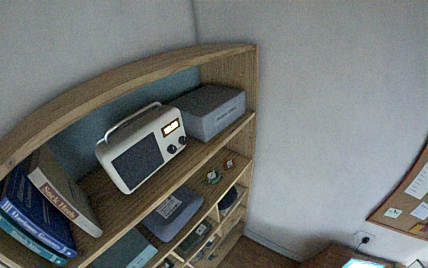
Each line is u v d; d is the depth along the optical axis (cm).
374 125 39.7
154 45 57.0
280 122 68.9
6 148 12.2
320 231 84.3
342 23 31.6
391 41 22.1
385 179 41.9
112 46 44.1
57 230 22.3
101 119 47.7
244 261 136.3
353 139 48.4
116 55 46.7
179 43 65.9
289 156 74.8
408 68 21.1
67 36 30.1
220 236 101.5
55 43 27.8
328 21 34.5
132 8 42.8
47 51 26.7
